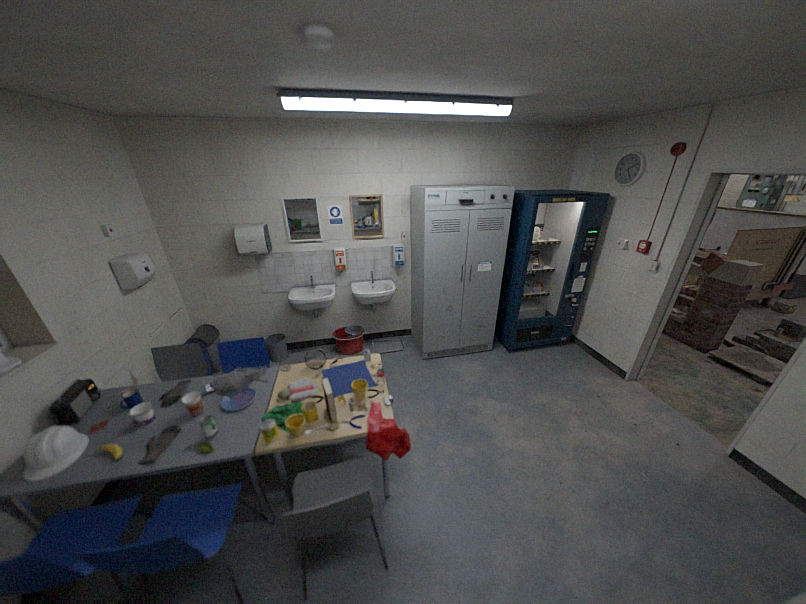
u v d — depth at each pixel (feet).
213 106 6.901
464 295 10.238
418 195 9.188
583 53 3.996
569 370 10.478
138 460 4.676
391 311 12.167
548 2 2.772
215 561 5.365
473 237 9.362
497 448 7.559
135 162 8.237
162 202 8.795
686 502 6.234
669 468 6.966
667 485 6.587
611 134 9.467
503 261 9.988
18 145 5.280
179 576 5.155
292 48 3.765
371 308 11.905
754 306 15.200
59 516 4.688
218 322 10.773
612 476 6.812
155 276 8.827
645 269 8.846
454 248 9.384
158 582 5.073
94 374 6.415
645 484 6.620
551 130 10.392
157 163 8.360
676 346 11.814
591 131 10.204
